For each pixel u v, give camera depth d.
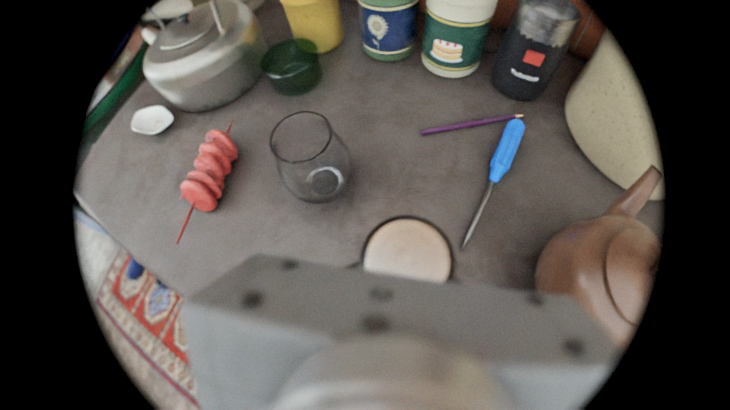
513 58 0.335
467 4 0.299
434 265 0.139
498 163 0.321
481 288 0.099
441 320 0.077
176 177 0.384
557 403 0.058
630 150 0.270
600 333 0.071
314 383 0.051
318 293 0.086
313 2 0.374
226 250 0.329
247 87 0.435
